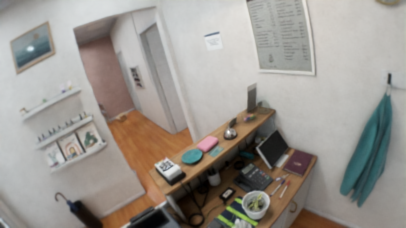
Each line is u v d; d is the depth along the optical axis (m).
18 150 0.998
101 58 4.769
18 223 0.814
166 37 1.891
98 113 1.567
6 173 0.861
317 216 1.121
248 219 0.753
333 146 0.877
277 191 0.866
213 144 0.950
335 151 0.872
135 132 3.952
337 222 0.949
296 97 1.000
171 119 3.326
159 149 3.007
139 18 2.395
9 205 0.813
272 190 0.885
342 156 0.833
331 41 0.670
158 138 3.405
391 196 0.501
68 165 1.313
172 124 3.358
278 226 0.993
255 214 0.689
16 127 0.982
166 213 0.734
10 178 0.893
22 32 0.883
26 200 1.010
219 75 1.528
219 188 1.024
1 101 0.835
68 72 1.306
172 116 3.292
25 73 1.002
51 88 1.216
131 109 5.698
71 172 1.419
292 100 1.034
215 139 0.974
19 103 0.993
